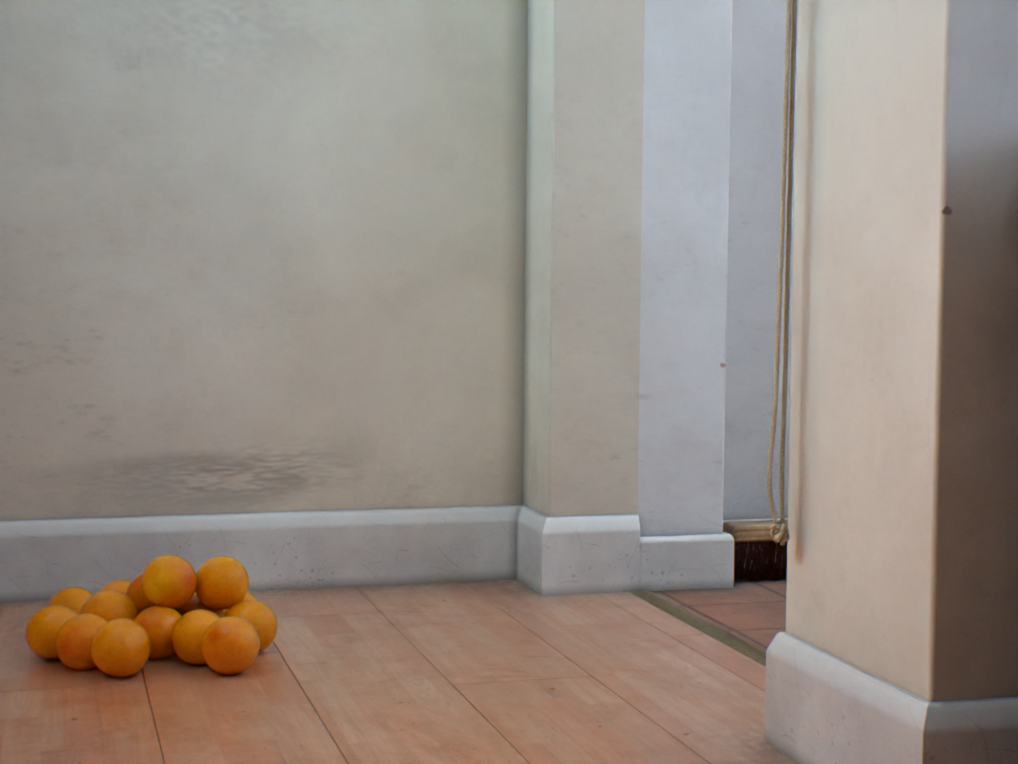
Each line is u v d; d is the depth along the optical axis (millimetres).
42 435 2770
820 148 1843
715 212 2904
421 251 2928
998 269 1616
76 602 2459
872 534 1734
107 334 2789
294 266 2868
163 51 2785
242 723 2019
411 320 2931
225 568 2384
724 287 2918
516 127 2961
